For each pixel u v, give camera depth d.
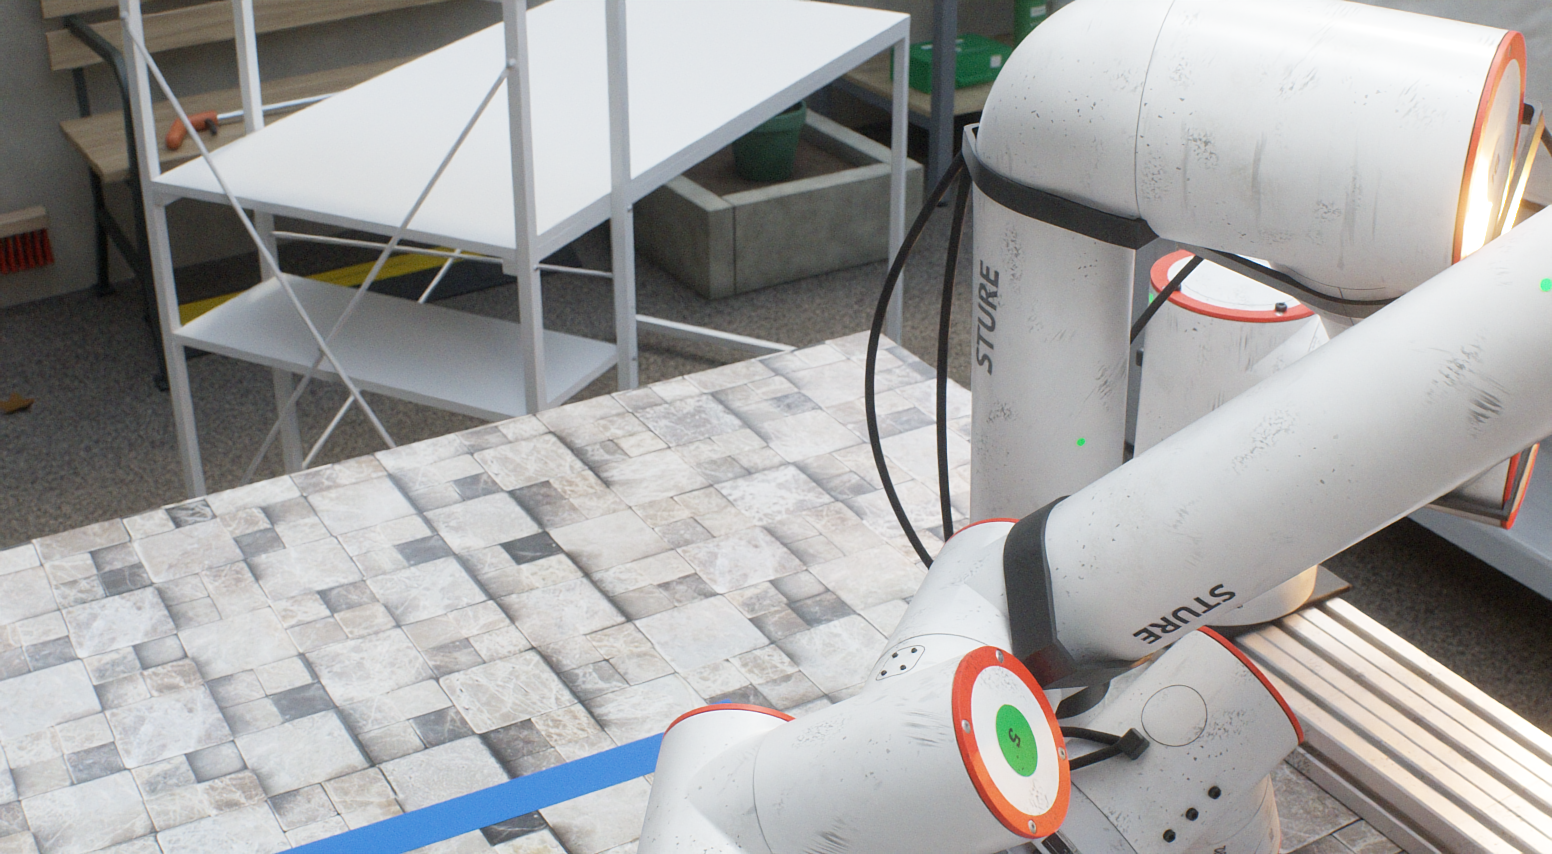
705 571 1.384
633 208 4.145
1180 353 1.182
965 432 1.576
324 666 1.274
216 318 2.667
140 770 1.167
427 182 2.490
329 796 1.149
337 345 2.583
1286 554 0.748
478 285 3.998
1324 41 0.749
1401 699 1.165
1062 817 0.755
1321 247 0.767
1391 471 0.712
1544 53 2.332
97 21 3.813
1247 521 0.743
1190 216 0.792
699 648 1.296
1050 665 0.779
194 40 3.803
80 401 3.544
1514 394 0.681
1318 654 1.222
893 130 3.314
